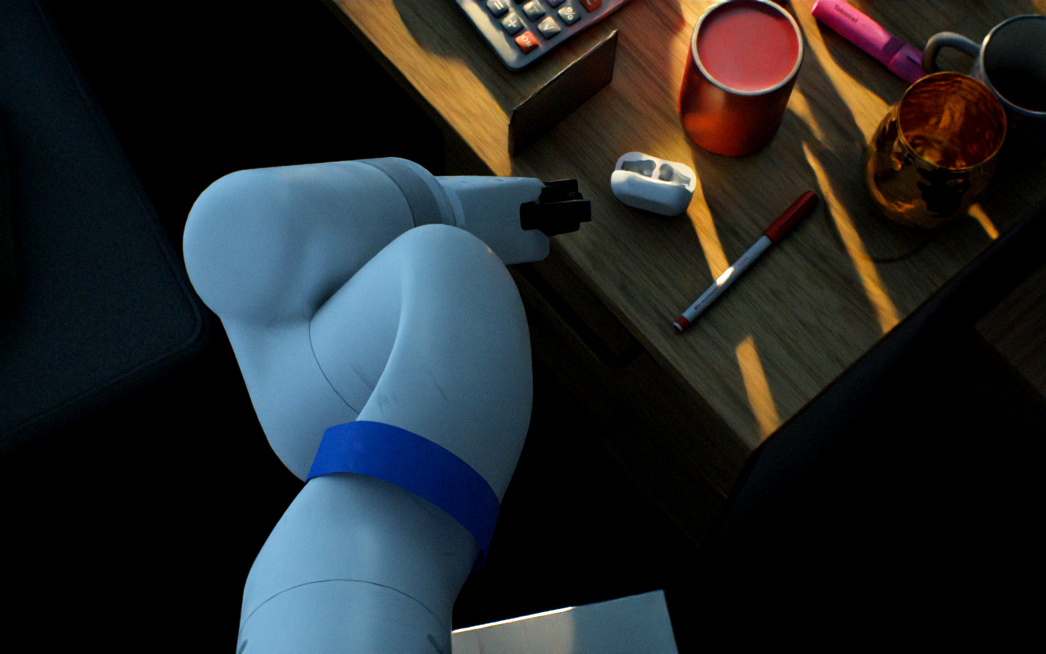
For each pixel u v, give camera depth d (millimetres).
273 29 2176
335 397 770
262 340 792
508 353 730
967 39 1231
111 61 2159
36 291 1560
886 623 1921
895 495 1763
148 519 1957
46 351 1537
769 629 1918
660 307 1247
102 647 1907
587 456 1731
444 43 1320
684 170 1237
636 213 1272
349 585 640
